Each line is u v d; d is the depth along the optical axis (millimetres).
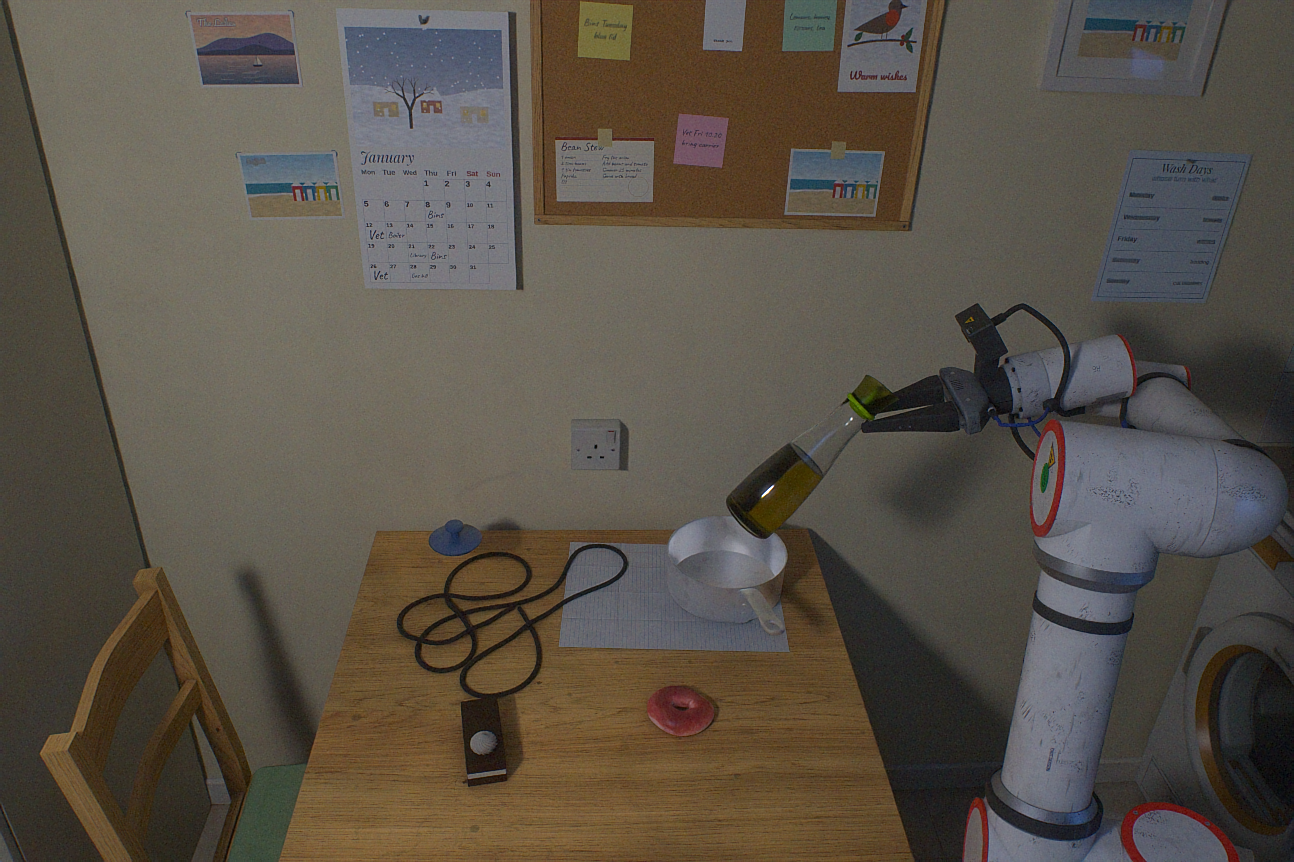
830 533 1946
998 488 1919
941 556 1992
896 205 1618
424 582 1728
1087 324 1756
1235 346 1797
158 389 1707
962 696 2189
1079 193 1636
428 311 1668
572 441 1768
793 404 1799
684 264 1656
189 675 1581
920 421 1231
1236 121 1592
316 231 1589
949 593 2041
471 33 1434
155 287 1617
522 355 1719
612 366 1740
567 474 1843
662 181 1576
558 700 1502
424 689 1510
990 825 1053
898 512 1932
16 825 1418
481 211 1563
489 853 1267
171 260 1597
